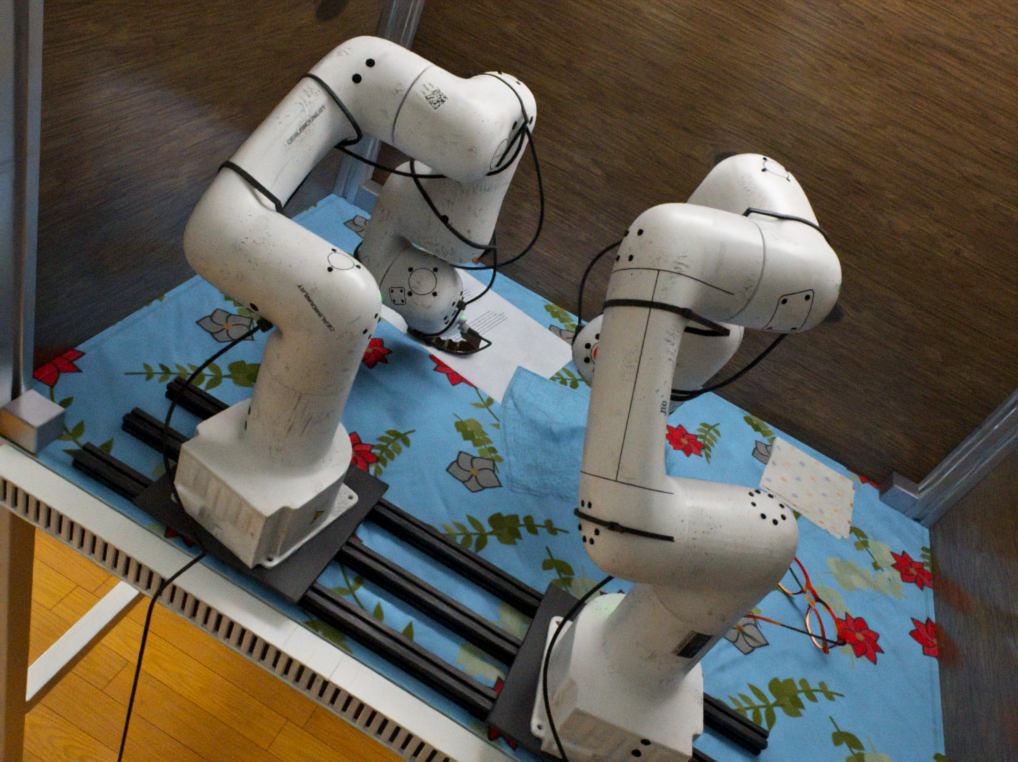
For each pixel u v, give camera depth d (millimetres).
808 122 1072
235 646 778
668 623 671
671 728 707
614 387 591
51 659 1242
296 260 655
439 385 1089
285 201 735
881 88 1025
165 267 1001
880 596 1092
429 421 1032
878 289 1141
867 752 896
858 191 1090
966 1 954
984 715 907
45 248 790
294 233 669
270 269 654
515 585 868
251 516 730
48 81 687
